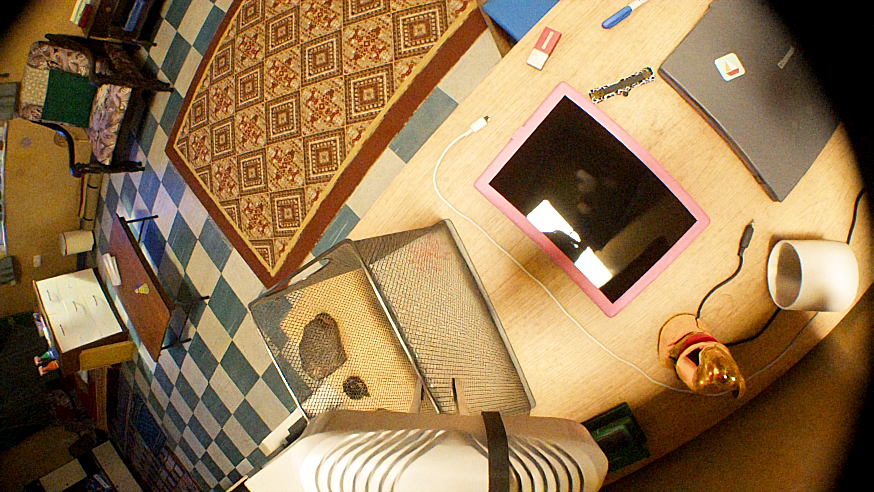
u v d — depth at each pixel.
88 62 1.291
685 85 0.276
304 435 0.090
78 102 1.484
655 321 0.388
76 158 2.176
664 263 0.353
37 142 1.731
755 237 0.298
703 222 0.318
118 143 1.711
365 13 1.117
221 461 2.611
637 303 0.395
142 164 2.042
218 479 2.786
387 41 1.122
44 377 3.561
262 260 1.688
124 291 1.941
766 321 0.311
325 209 1.443
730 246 0.318
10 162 1.611
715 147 0.296
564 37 0.339
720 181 0.305
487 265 0.473
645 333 0.398
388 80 1.170
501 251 0.459
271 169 1.517
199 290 2.028
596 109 0.341
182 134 1.755
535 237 0.419
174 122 1.768
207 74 1.553
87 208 2.495
